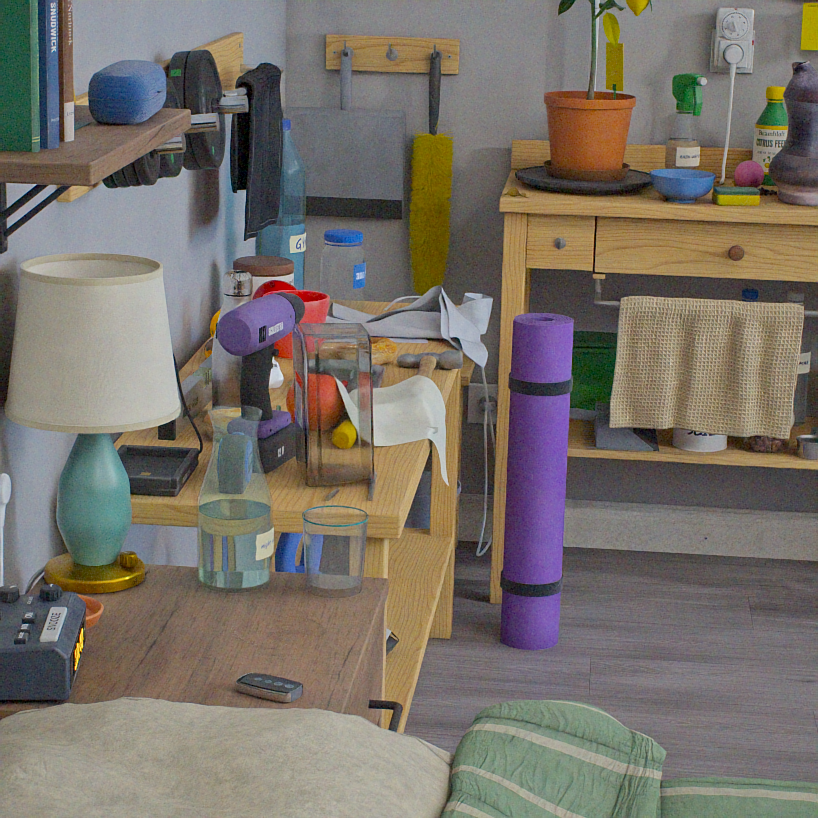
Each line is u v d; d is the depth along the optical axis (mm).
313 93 4347
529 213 3965
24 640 2089
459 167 4353
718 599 4209
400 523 2612
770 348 3908
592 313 4399
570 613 4107
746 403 3927
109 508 2411
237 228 3881
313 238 4421
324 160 4322
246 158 3430
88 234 2777
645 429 4202
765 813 1878
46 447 2622
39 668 2085
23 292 2345
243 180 3433
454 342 3536
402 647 3343
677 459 4045
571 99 3983
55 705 2096
